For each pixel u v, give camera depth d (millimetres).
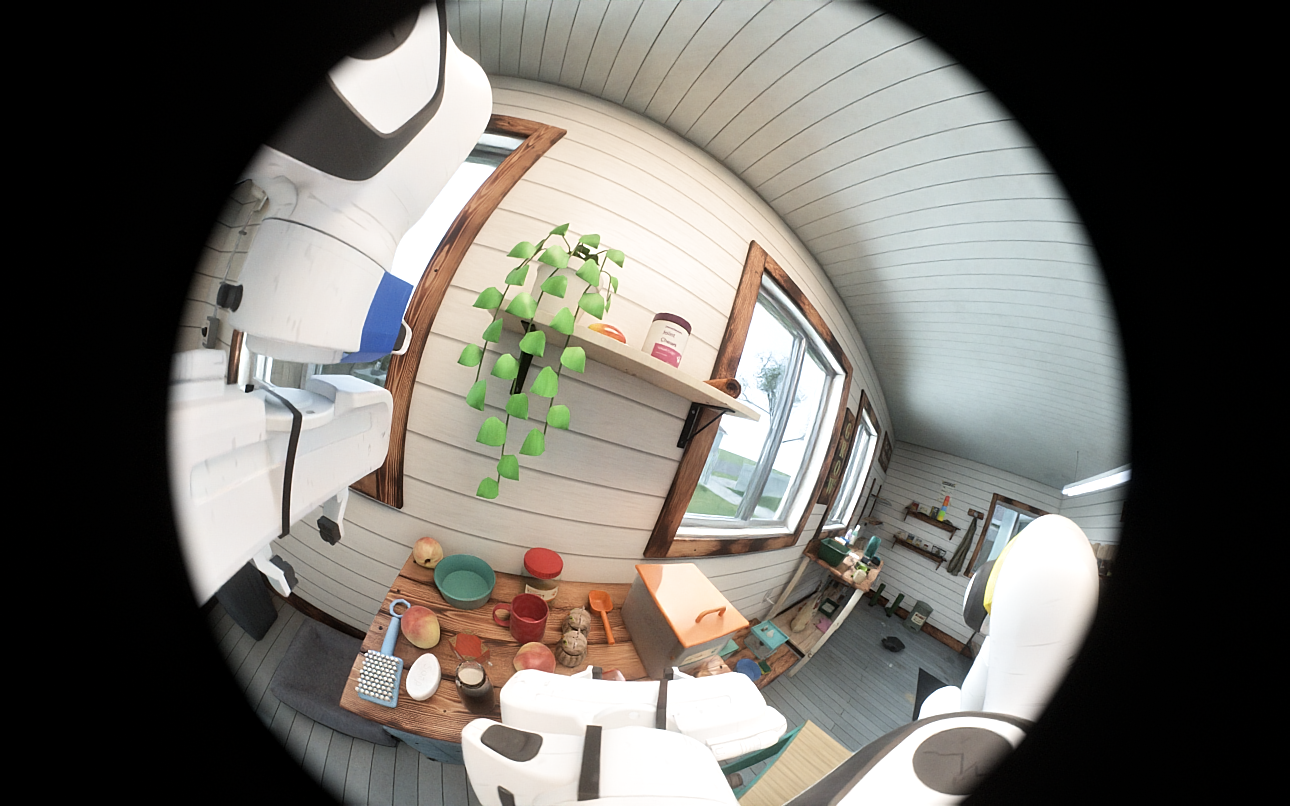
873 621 1395
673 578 517
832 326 900
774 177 464
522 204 337
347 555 264
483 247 337
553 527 545
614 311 499
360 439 86
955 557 1006
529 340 245
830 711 502
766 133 293
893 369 1158
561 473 529
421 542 355
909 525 1817
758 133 305
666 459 637
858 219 433
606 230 438
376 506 323
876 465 1839
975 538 850
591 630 439
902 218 290
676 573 543
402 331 96
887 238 414
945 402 948
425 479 387
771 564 1077
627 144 365
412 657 152
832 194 404
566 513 552
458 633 265
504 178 279
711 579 863
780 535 1009
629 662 373
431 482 395
